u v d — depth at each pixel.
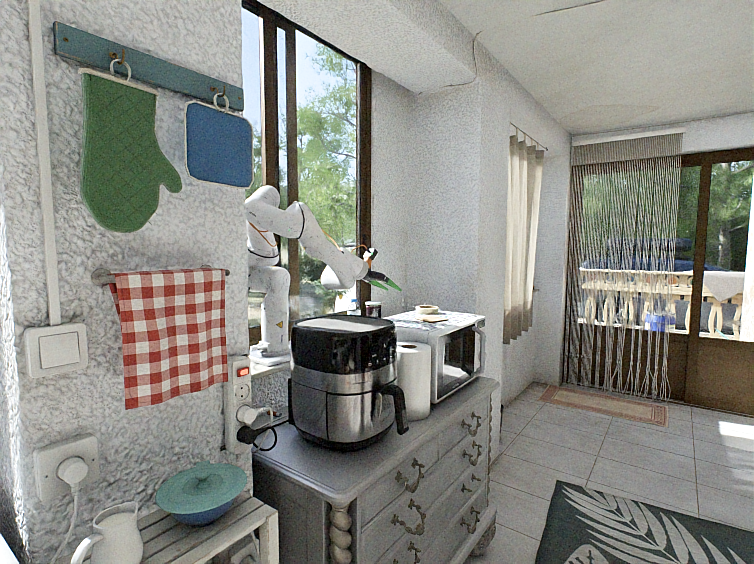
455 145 2.189
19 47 0.645
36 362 0.665
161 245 0.839
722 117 3.103
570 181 3.776
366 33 1.623
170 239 0.853
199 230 0.903
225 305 0.966
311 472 1.011
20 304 0.664
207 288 0.851
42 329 0.669
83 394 0.742
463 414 1.484
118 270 0.777
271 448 1.083
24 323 0.669
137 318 0.743
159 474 0.861
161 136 0.827
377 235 2.162
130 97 0.718
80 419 0.741
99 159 0.685
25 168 0.659
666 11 1.757
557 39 2.000
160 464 0.862
